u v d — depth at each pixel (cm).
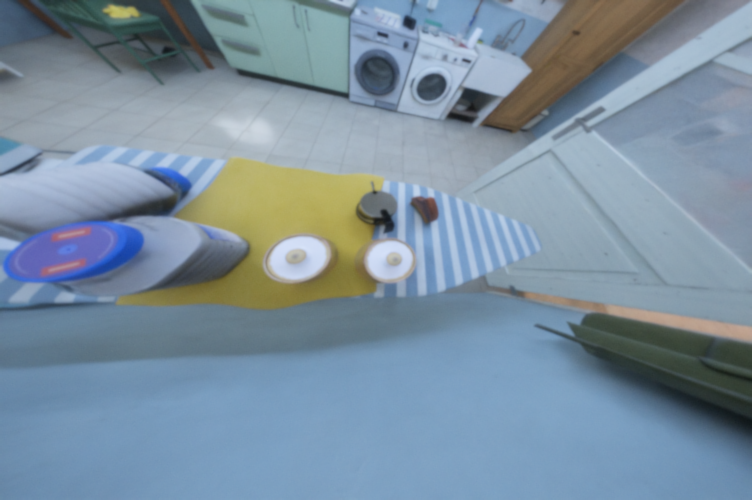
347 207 40.6
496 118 242.5
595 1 137.6
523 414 22.2
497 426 20.4
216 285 27.7
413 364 32.7
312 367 31.0
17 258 13.2
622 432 20.1
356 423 20.4
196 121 145.6
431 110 221.6
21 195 18.2
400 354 36.2
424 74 176.9
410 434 19.2
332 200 40.7
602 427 20.6
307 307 72.0
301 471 15.6
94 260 14.1
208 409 21.8
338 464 16.2
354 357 34.7
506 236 47.0
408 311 69.6
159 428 19.2
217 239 23.1
